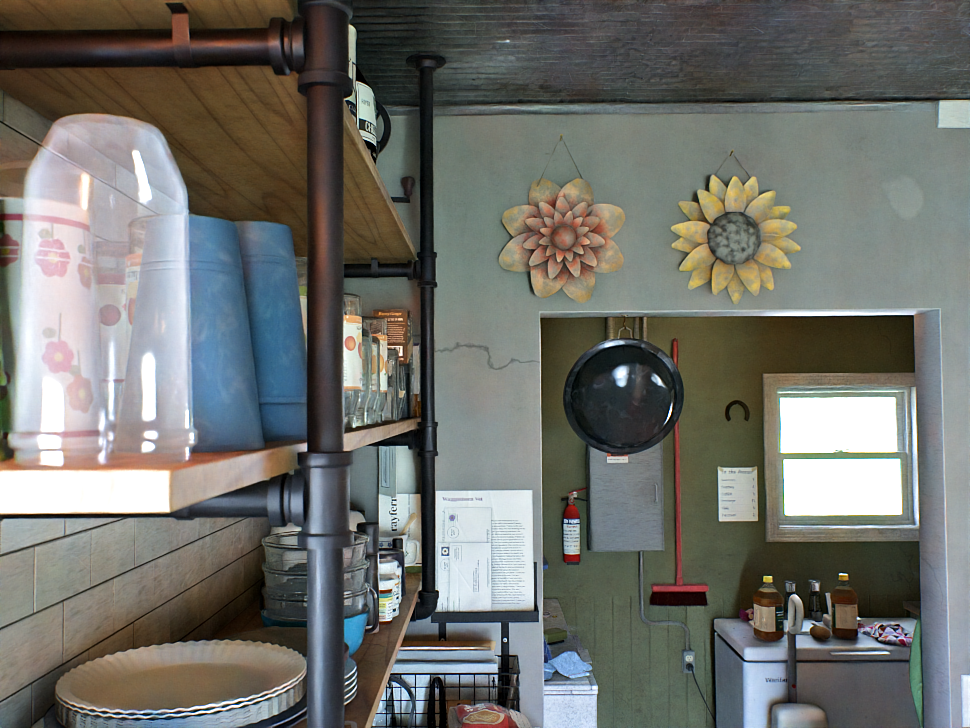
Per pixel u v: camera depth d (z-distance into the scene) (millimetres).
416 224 2076
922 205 2067
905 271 2062
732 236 2021
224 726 766
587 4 1560
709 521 4426
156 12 658
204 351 550
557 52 1777
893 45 1745
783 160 2074
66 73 777
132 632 1118
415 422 1750
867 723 3756
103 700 830
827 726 3545
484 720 1590
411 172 2081
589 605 4417
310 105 659
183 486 417
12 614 837
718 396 4448
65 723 778
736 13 1610
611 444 2150
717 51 1775
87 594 994
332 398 649
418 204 2078
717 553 4420
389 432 1288
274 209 1322
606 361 2107
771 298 2062
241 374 566
